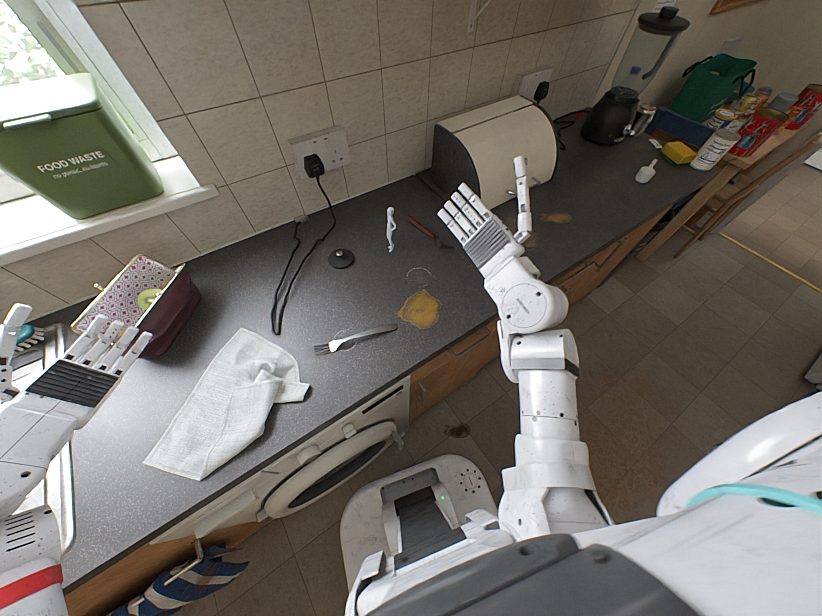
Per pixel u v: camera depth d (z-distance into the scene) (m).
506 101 0.901
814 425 0.141
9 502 0.291
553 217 0.883
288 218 0.845
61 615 0.287
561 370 0.395
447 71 0.798
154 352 0.602
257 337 0.640
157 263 0.631
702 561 0.088
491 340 0.997
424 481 1.102
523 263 0.440
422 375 0.806
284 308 0.688
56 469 0.500
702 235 2.129
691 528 0.102
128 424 0.544
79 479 0.495
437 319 0.680
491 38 0.802
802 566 0.080
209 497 0.492
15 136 0.463
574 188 0.964
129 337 0.470
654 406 1.488
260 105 0.616
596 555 0.096
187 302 0.653
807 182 2.586
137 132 0.653
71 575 0.430
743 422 1.455
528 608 0.086
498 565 0.117
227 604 1.068
